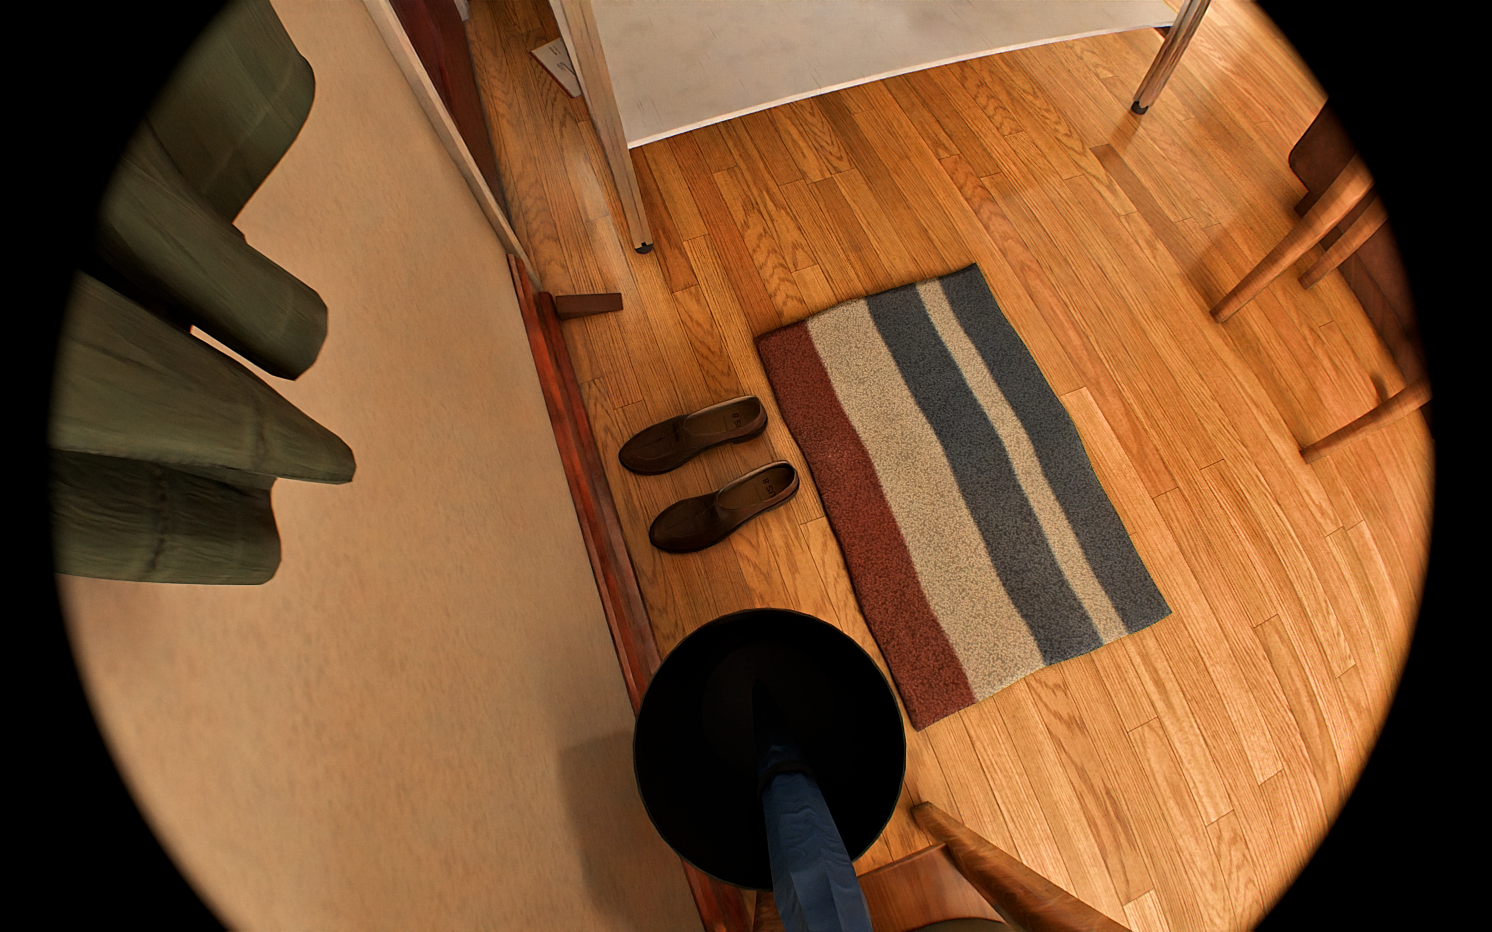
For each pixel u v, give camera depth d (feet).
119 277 0.491
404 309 1.547
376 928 0.662
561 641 1.891
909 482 3.216
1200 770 2.668
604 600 2.640
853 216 3.860
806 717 2.832
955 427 3.315
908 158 4.015
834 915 0.925
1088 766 2.718
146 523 0.389
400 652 0.990
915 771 2.761
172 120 0.539
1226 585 2.964
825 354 3.493
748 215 3.900
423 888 0.790
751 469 3.307
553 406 2.987
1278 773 2.621
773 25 3.458
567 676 1.822
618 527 3.176
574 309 3.626
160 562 0.403
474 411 1.851
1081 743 2.756
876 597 3.011
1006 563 3.051
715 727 2.835
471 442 1.728
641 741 1.494
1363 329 3.446
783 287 3.698
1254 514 3.081
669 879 2.021
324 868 0.628
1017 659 2.873
